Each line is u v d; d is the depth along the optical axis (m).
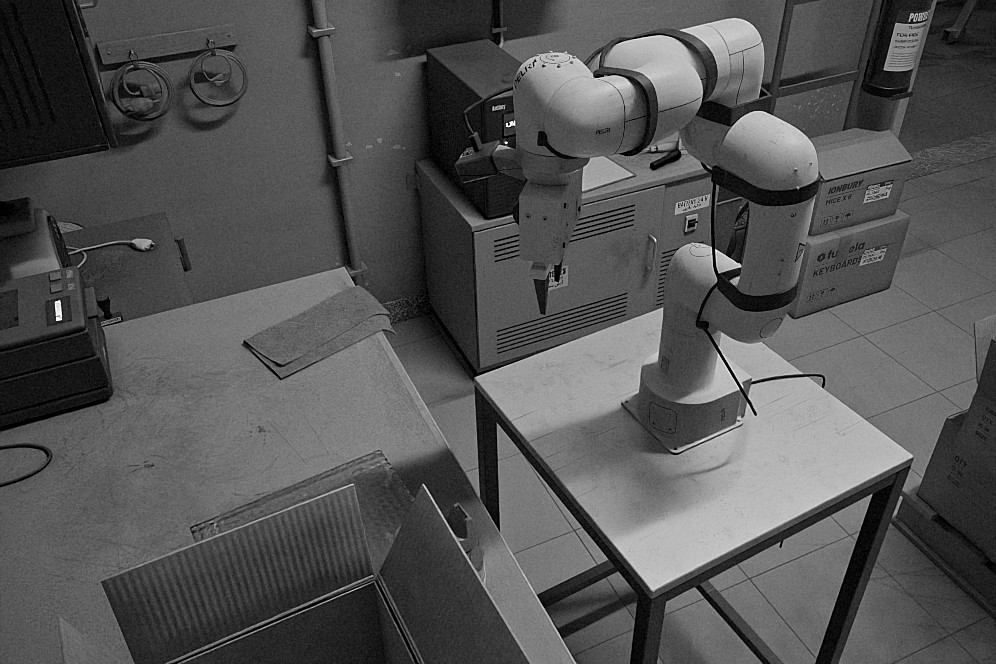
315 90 2.338
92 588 1.017
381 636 0.870
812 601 1.979
